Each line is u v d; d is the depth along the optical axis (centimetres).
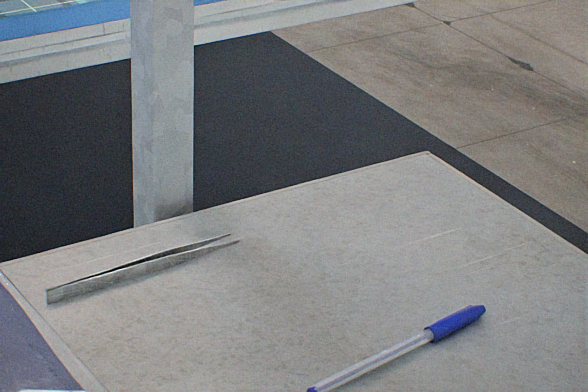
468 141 290.7
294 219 106.9
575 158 285.7
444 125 296.9
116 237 103.6
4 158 224.9
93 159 225.8
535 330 94.9
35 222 207.5
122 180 219.9
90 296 96.5
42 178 219.5
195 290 97.6
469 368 90.7
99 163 224.6
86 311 94.8
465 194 111.4
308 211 108.1
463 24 348.0
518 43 338.5
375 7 148.3
